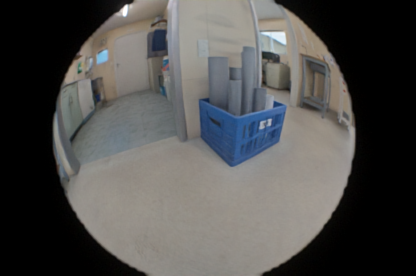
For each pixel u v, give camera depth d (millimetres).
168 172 627
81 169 567
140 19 2021
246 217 390
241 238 313
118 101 2497
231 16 580
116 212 378
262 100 640
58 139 330
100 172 583
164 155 749
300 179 493
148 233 328
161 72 2383
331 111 1583
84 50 1129
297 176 516
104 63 2301
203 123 822
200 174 612
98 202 391
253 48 635
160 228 357
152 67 2237
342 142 659
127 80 2987
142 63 2976
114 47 2211
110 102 2639
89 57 1669
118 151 785
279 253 197
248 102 625
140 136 962
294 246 189
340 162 465
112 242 221
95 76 2313
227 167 644
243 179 564
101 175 563
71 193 328
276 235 284
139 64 2945
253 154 688
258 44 783
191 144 840
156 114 1378
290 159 638
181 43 577
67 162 436
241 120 520
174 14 443
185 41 580
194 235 341
